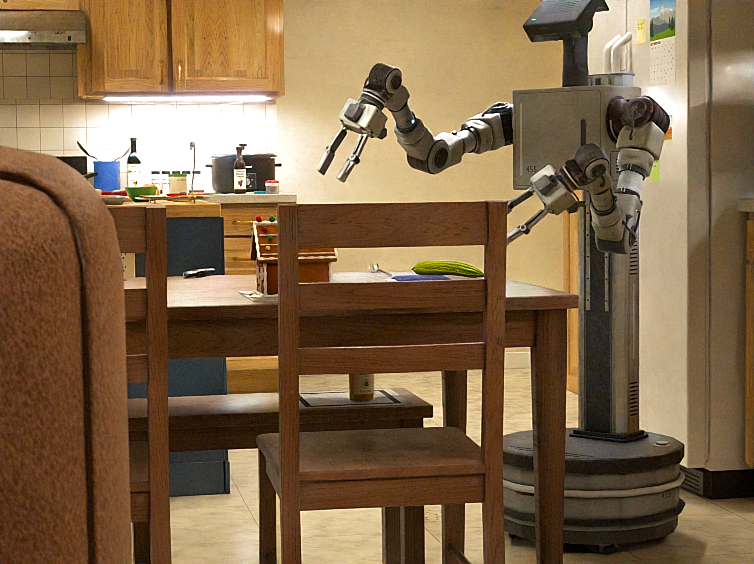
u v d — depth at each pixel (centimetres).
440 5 774.5
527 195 371.1
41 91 738.8
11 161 84.6
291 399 283.8
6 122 736.6
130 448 313.3
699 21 460.1
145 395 483.0
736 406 470.6
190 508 469.5
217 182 725.1
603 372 428.9
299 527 286.1
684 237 466.1
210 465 488.4
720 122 463.5
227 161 721.8
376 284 282.6
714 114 463.0
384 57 770.7
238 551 415.1
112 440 84.5
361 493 289.3
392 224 280.6
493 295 286.7
